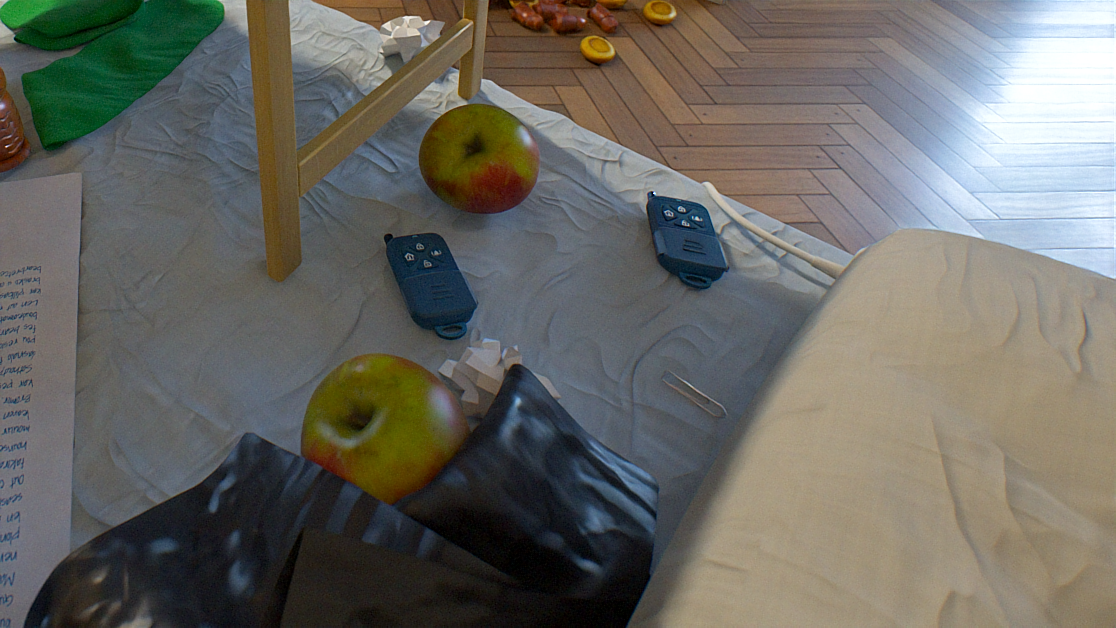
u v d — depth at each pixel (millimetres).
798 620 197
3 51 629
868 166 1351
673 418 371
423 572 237
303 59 641
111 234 461
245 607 264
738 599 209
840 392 262
